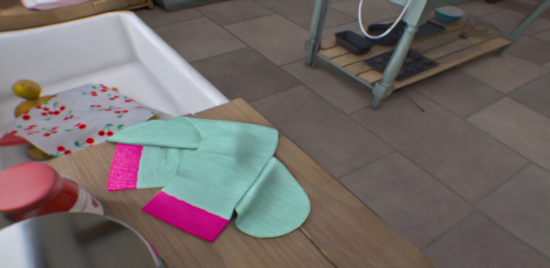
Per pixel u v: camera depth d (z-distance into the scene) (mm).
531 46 2452
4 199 268
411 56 1934
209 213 378
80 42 851
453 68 2168
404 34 1397
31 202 267
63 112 770
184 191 397
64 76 901
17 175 287
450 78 2079
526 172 1525
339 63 1871
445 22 2301
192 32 2406
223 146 429
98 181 407
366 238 363
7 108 827
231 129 459
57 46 824
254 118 501
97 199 388
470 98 1933
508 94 1983
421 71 1799
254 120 498
